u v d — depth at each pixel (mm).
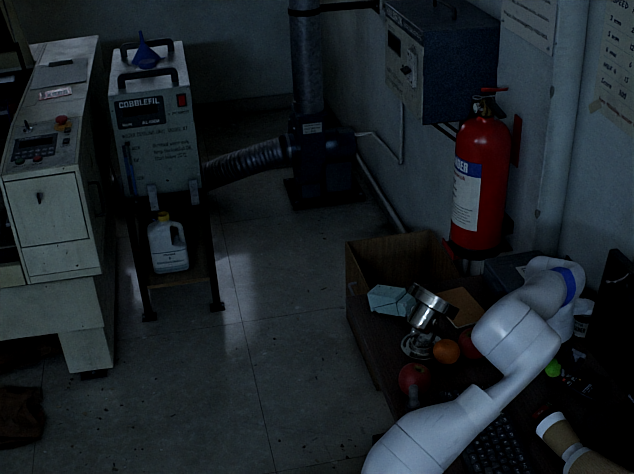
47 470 2306
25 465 2323
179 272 2995
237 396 2601
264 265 3313
